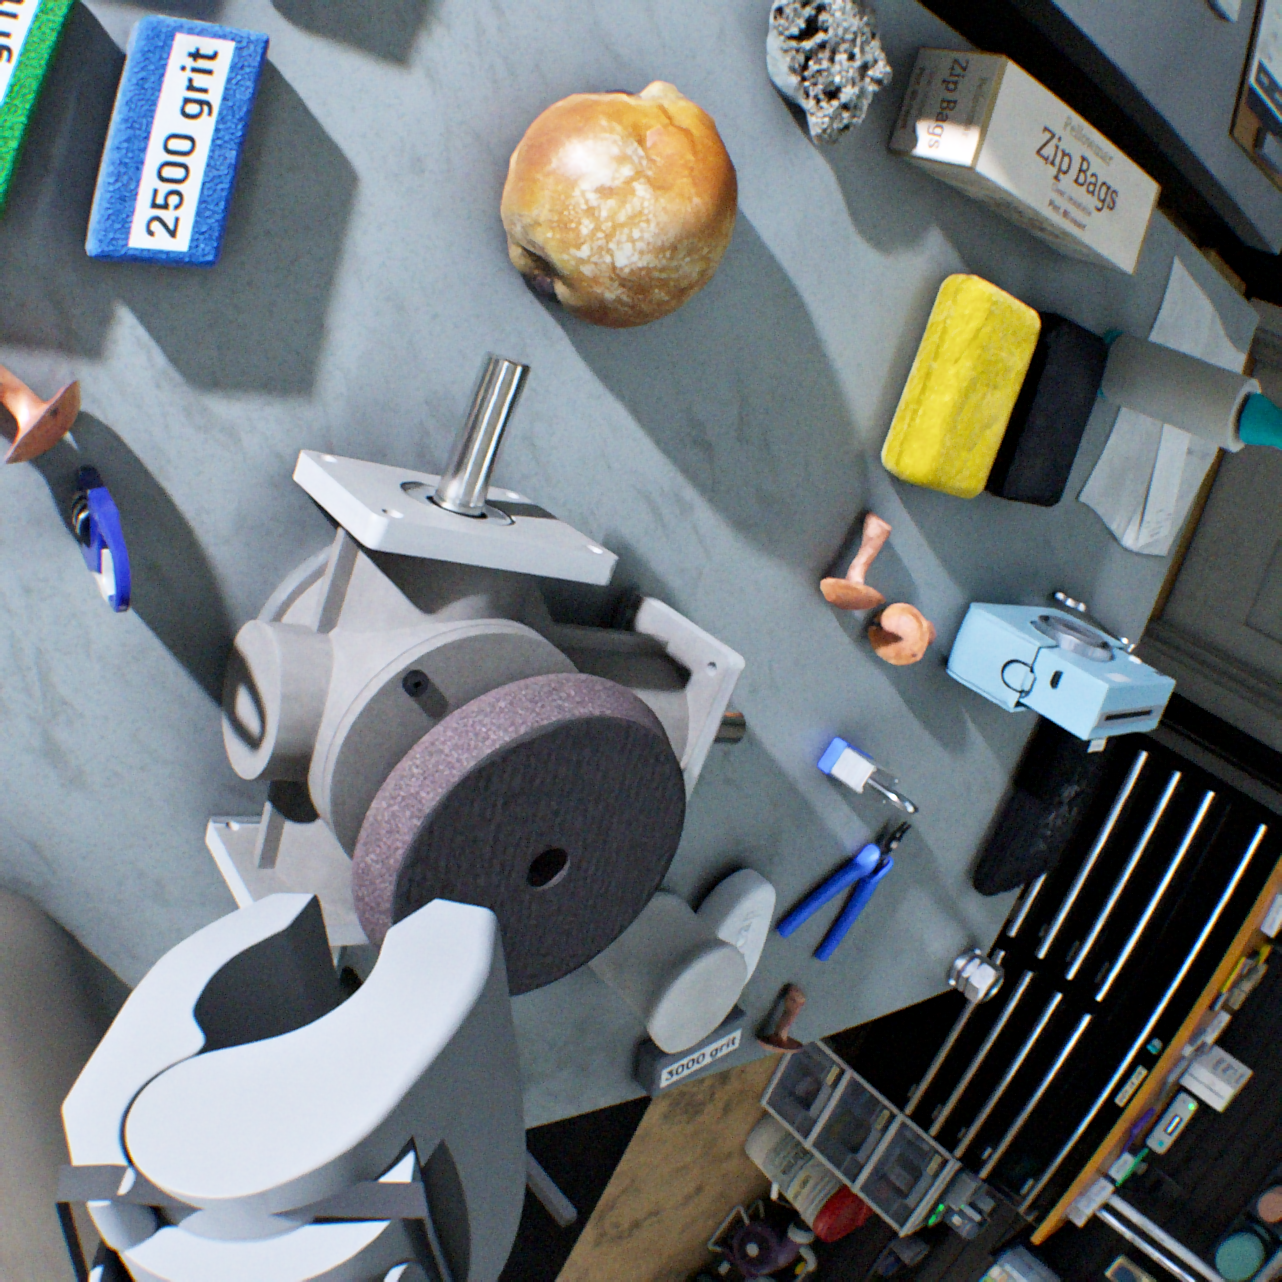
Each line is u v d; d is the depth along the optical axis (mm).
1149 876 2119
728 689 491
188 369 358
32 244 300
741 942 705
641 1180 2757
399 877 373
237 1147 163
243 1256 153
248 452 387
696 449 527
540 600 454
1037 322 598
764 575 598
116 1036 190
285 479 402
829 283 532
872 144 507
